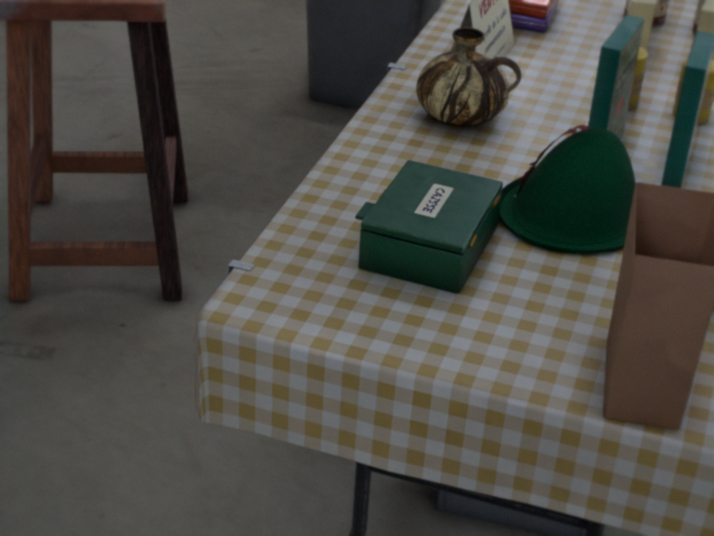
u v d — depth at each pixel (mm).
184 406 2647
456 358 1620
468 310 1710
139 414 2618
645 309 1437
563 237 1858
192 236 3195
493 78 2110
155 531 2347
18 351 2770
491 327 1680
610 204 1858
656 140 2156
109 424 2587
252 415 1714
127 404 2643
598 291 1765
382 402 1624
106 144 3570
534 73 2355
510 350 1641
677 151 1973
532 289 1760
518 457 1599
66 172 3244
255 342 1644
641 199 1550
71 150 3531
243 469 2498
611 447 1542
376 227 1732
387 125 2148
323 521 2391
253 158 3547
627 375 1493
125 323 2876
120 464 2491
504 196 1967
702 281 1402
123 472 2473
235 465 2507
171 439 2560
